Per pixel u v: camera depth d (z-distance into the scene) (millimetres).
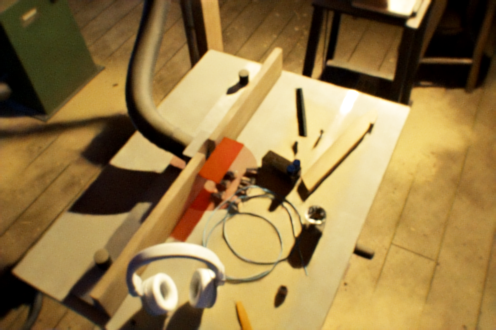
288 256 874
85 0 3226
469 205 1960
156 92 2546
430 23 2153
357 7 1706
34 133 2387
